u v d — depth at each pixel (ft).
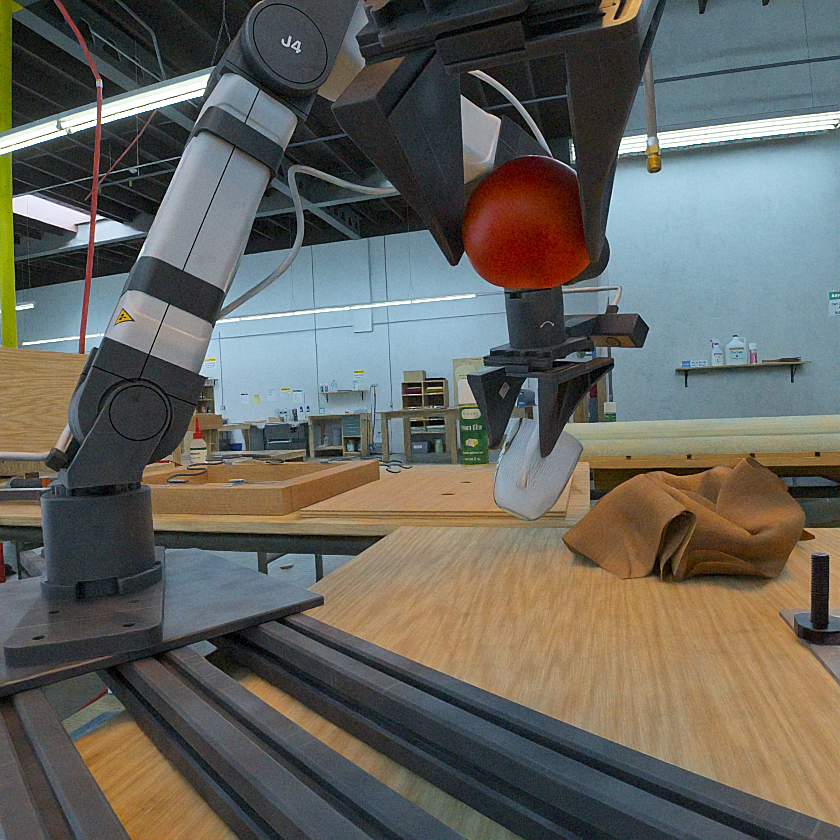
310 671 0.926
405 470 4.559
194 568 1.400
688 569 1.522
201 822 0.673
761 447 4.764
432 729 0.720
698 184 19.138
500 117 1.701
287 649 0.977
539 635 1.207
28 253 39.842
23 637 0.880
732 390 19.135
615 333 2.006
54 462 1.146
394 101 0.694
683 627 1.201
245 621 1.042
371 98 0.666
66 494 1.098
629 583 1.515
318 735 0.863
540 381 1.791
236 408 44.602
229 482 4.227
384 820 0.535
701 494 1.854
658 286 19.643
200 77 10.525
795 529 1.449
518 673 1.039
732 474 1.557
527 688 0.981
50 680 0.831
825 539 1.825
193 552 1.568
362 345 41.549
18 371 4.449
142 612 0.989
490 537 2.132
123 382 1.109
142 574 1.129
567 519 2.385
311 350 42.660
